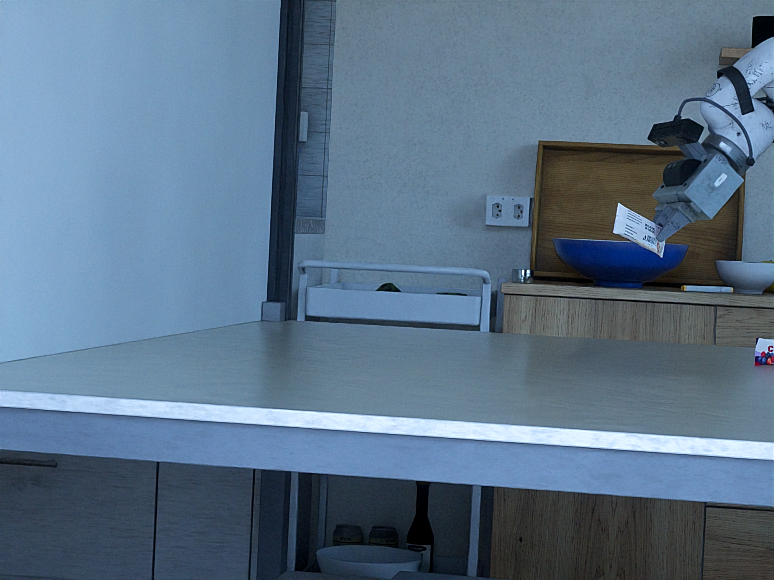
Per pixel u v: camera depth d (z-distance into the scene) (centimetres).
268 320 378.8
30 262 259.2
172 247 320.6
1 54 245.6
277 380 245.2
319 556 424.4
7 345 252.9
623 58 451.4
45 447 215.6
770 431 211.4
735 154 294.4
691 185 290.4
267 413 209.9
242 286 364.8
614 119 452.0
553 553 414.4
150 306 310.8
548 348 336.9
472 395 237.5
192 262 332.2
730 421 220.6
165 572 408.6
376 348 314.8
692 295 408.3
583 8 452.4
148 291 309.4
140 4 297.8
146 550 409.0
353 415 208.2
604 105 452.3
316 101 460.6
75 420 214.9
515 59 454.8
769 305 406.2
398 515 461.3
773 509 407.9
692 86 449.4
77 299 277.7
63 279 271.7
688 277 443.5
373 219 460.3
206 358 275.8
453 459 207.3
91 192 280.9
